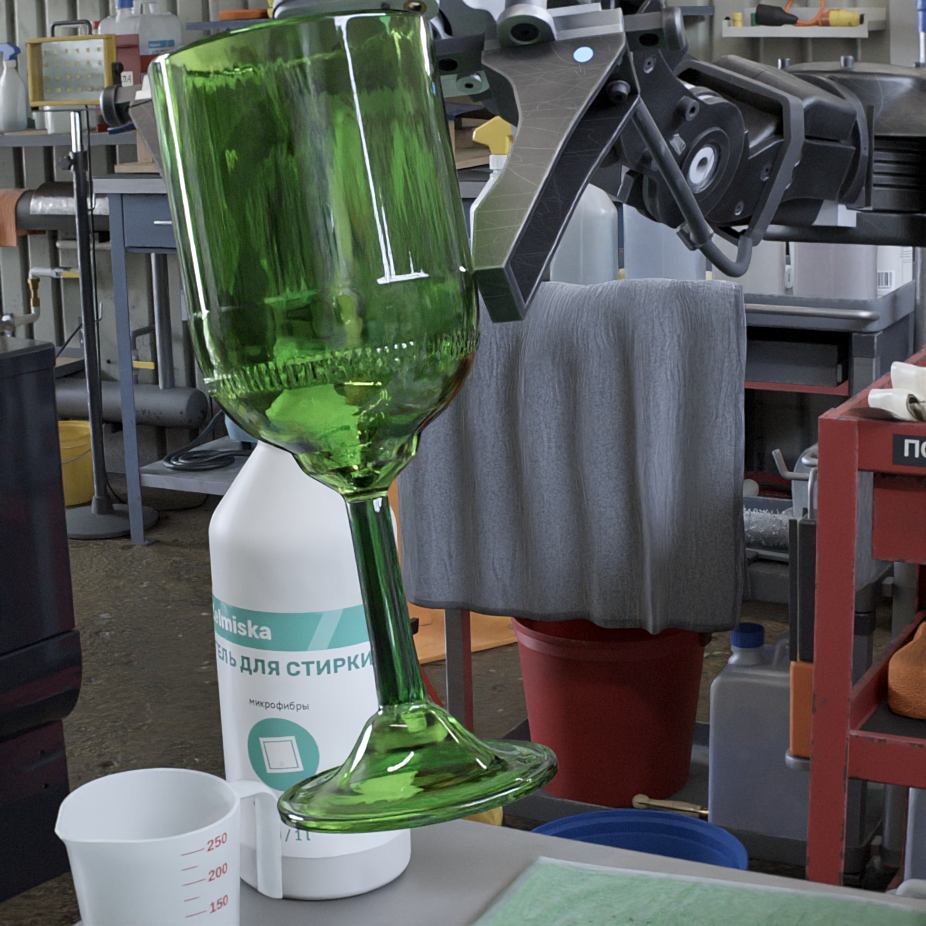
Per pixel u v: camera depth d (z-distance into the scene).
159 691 3.558
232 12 4.512
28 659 2.598
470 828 0.934
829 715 1.837
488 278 0.494
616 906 0.831
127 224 4.353
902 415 1.763
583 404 2.353
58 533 2.619
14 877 2.700
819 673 1.833
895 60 3.929
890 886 2.203
